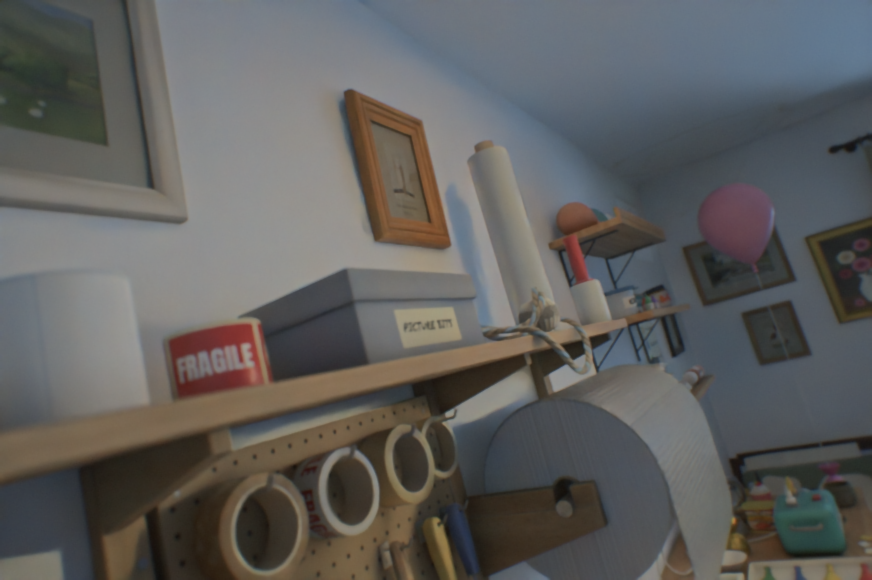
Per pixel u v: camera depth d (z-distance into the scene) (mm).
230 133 780
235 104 806
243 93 827
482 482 1017
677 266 3348
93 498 474
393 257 1015
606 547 792
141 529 493
